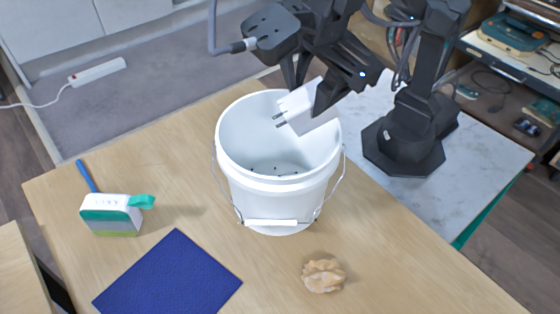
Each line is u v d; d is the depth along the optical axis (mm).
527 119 1748
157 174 799
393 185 905
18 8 1844
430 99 826
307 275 642
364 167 939
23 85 2121
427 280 659
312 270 637
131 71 2221
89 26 2094
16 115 1967
